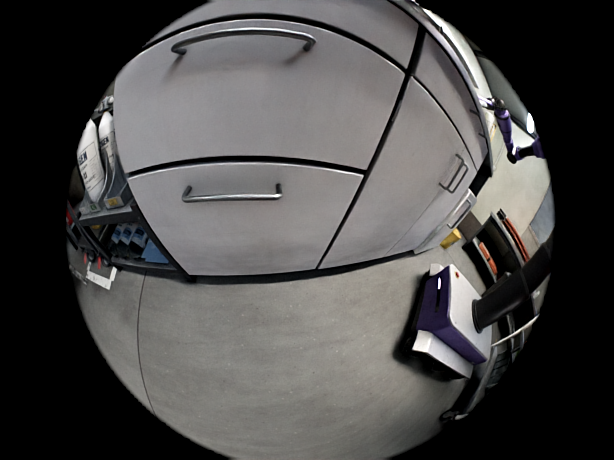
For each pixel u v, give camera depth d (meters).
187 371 0.185
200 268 0.353
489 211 1.034
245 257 0.362
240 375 0.263
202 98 0.094
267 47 0.070
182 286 0.407
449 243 0.991
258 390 0.238
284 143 0.180
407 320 0.521
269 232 0.311
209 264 0.348
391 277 0.700
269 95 0.123
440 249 1.035
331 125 0.173
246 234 0.297
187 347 0.256
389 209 0.360
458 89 0.091
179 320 0.311
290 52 0.082
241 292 0.488
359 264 0.721
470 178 0.358
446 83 0.093
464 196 0.462
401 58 0.081
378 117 0.169
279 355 0.357
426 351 0.272
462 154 0.247
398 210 0.376
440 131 0.189
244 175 0.199
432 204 0.412
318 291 0.573
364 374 0.331
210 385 0.187
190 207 0.204
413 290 0.659
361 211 0.336
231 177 0.194
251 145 0.168
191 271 0.354
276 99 0.130
